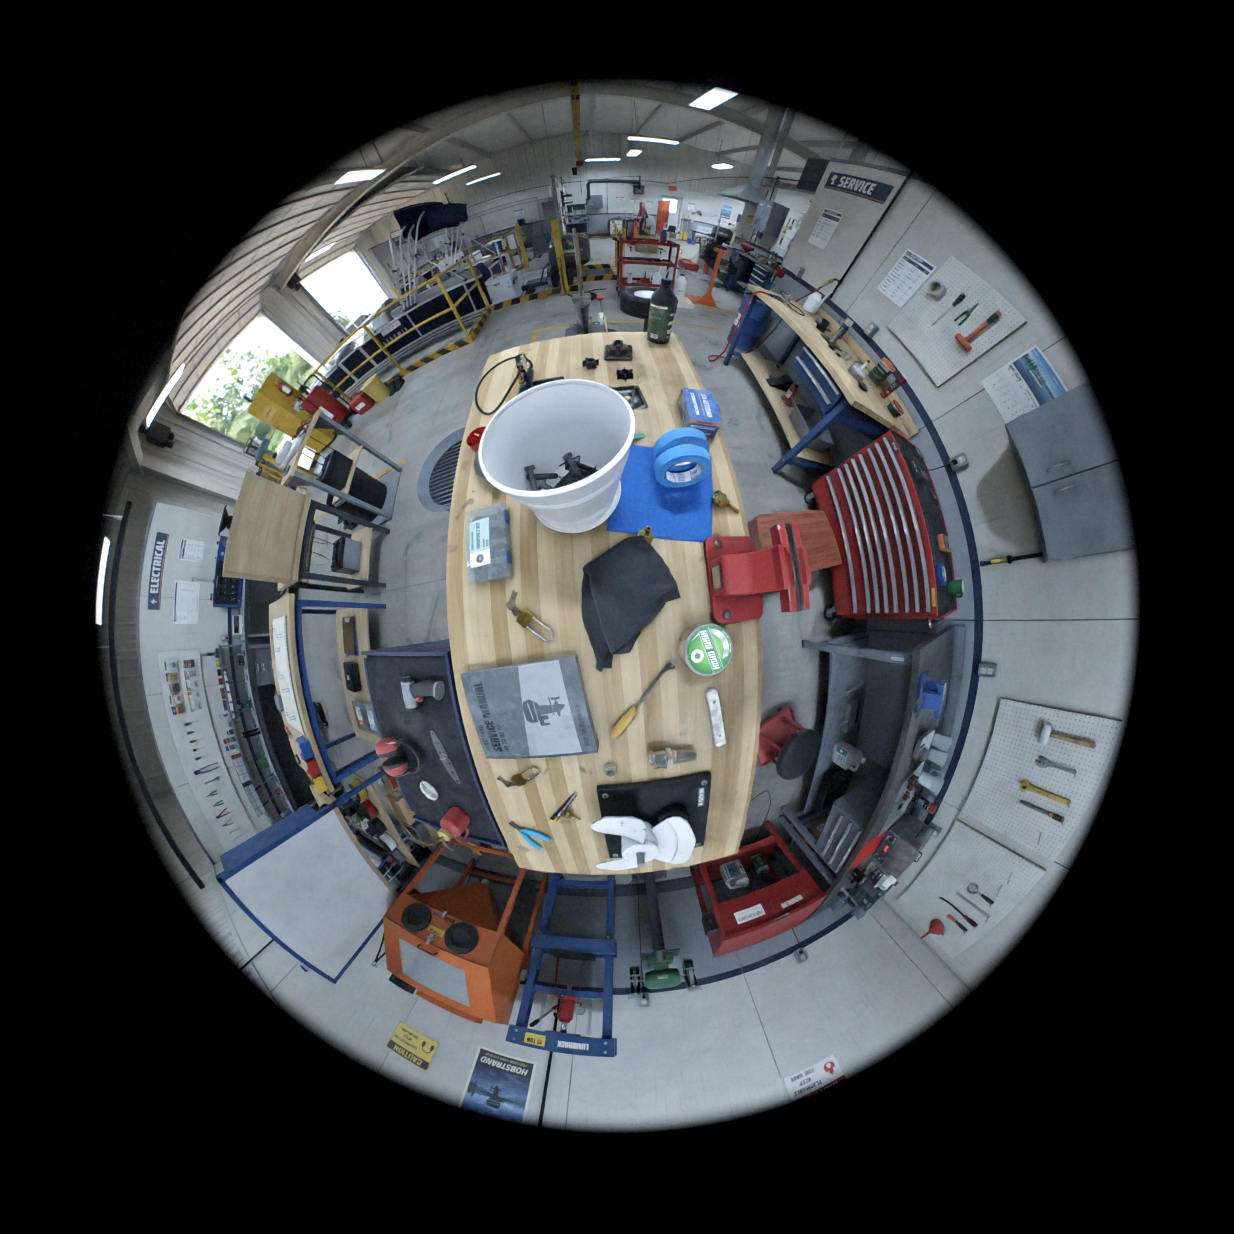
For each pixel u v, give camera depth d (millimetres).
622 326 1473
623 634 434
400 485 1398
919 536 500
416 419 1430
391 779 1049
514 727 418
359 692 1124
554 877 1160
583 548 463
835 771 1058
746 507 1385
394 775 392
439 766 464
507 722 418
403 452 1414
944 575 437
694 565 462
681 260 1430
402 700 471
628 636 437
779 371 1244
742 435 1410
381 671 474
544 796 442
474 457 473
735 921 490
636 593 442
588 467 427
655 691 453
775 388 1230
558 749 416
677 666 455
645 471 468
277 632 479
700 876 1081
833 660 1147
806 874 614
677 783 425
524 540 464
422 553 1373
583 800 442
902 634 833
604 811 422
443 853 1256
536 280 1610
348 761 1287
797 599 320
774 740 1236
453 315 1374
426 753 465
